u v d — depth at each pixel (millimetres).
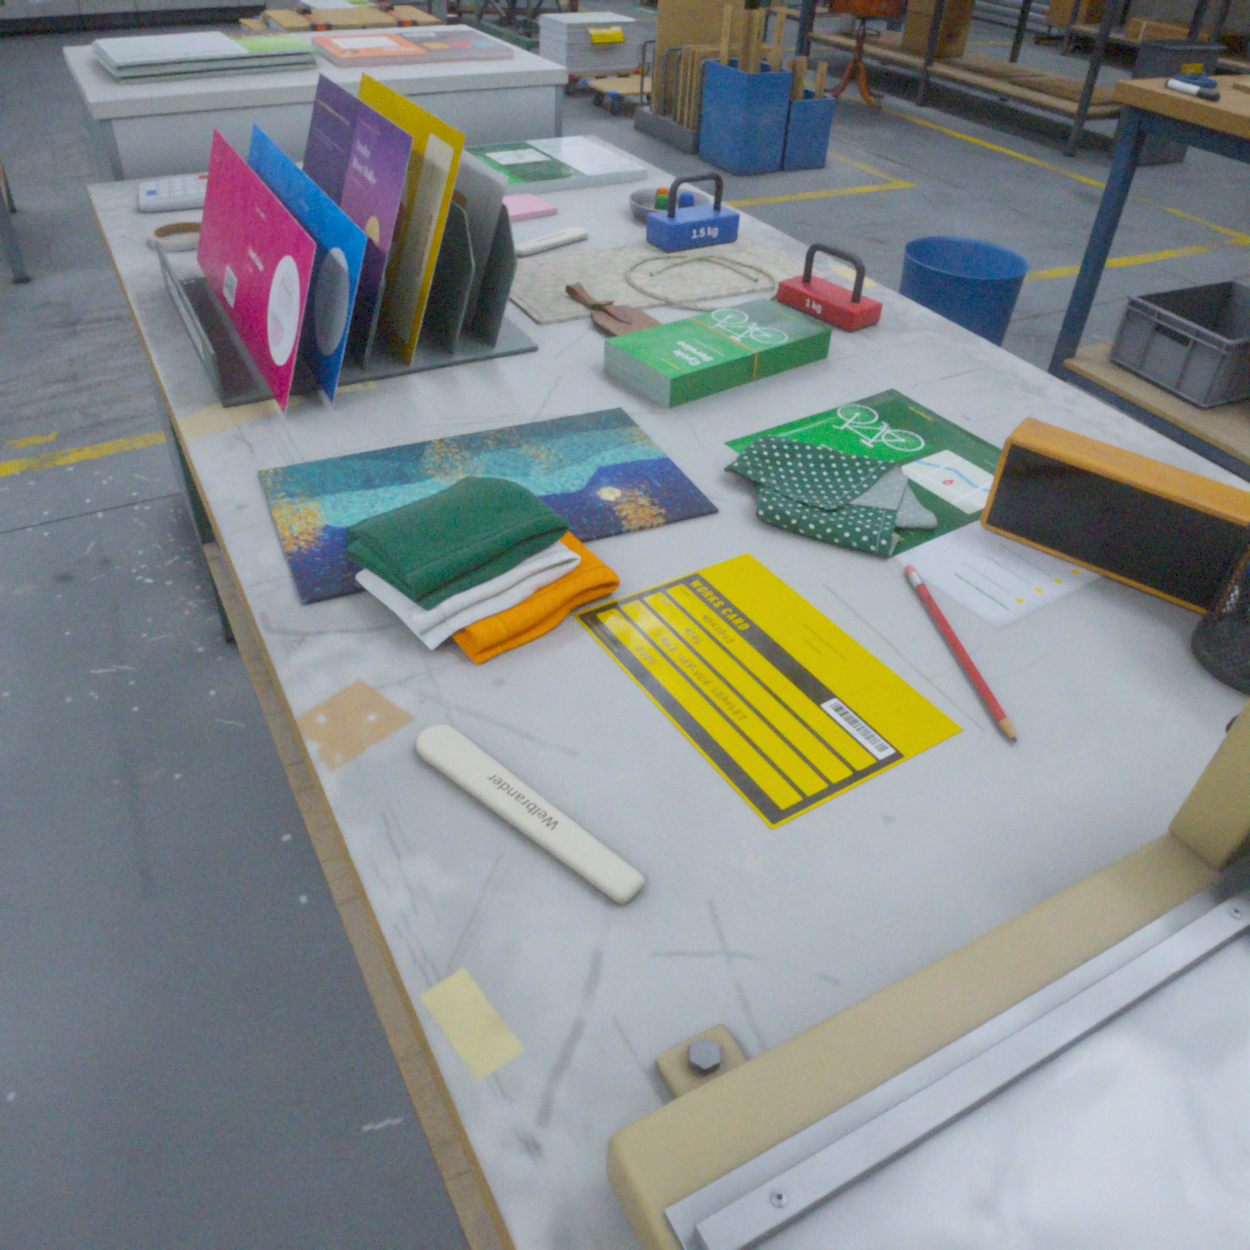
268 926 1381
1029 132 5478
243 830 1508
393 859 508
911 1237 337
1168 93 2037
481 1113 410
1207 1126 370
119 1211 1085
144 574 1991
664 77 4761
